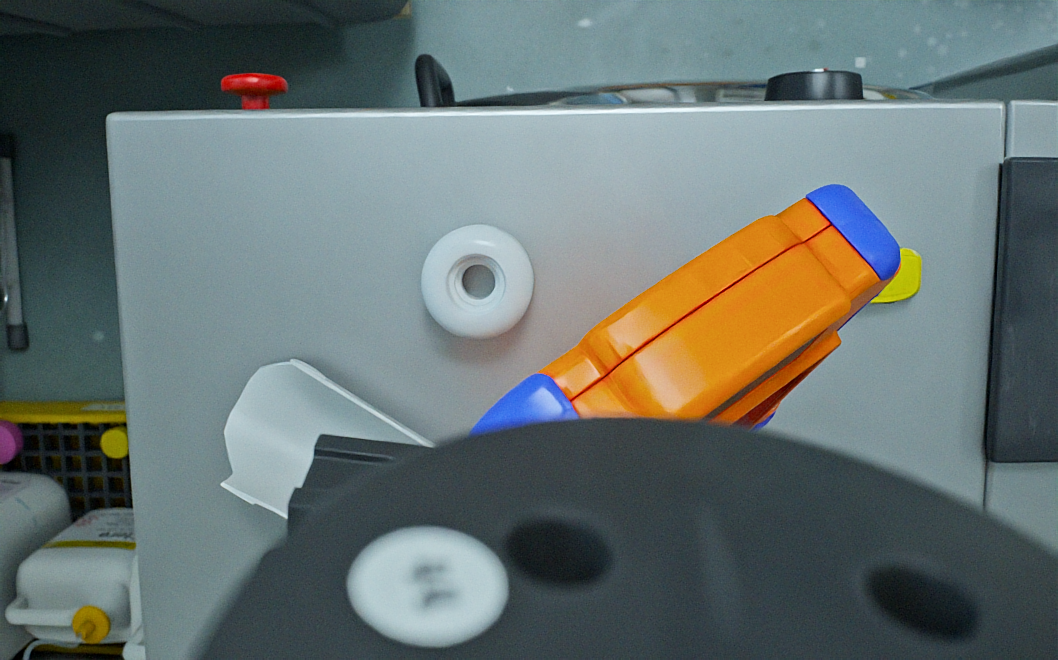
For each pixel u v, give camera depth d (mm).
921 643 54
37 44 1502
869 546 61
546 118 459
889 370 471
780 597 56
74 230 1544
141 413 487
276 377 477
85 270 1553
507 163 462
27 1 1074
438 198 466
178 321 479
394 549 55
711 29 1466
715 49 1470
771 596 56
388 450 177
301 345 479
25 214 1543
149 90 1507
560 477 64
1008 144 455
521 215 466
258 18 1281
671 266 467
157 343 481
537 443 68
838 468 69
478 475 63
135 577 1199
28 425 1506
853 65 1467
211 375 483
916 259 451
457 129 461
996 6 1447
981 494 480
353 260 472
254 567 53
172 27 1492
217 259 474
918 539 63
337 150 464
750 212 462
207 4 1153
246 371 482
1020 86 1020
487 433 68
